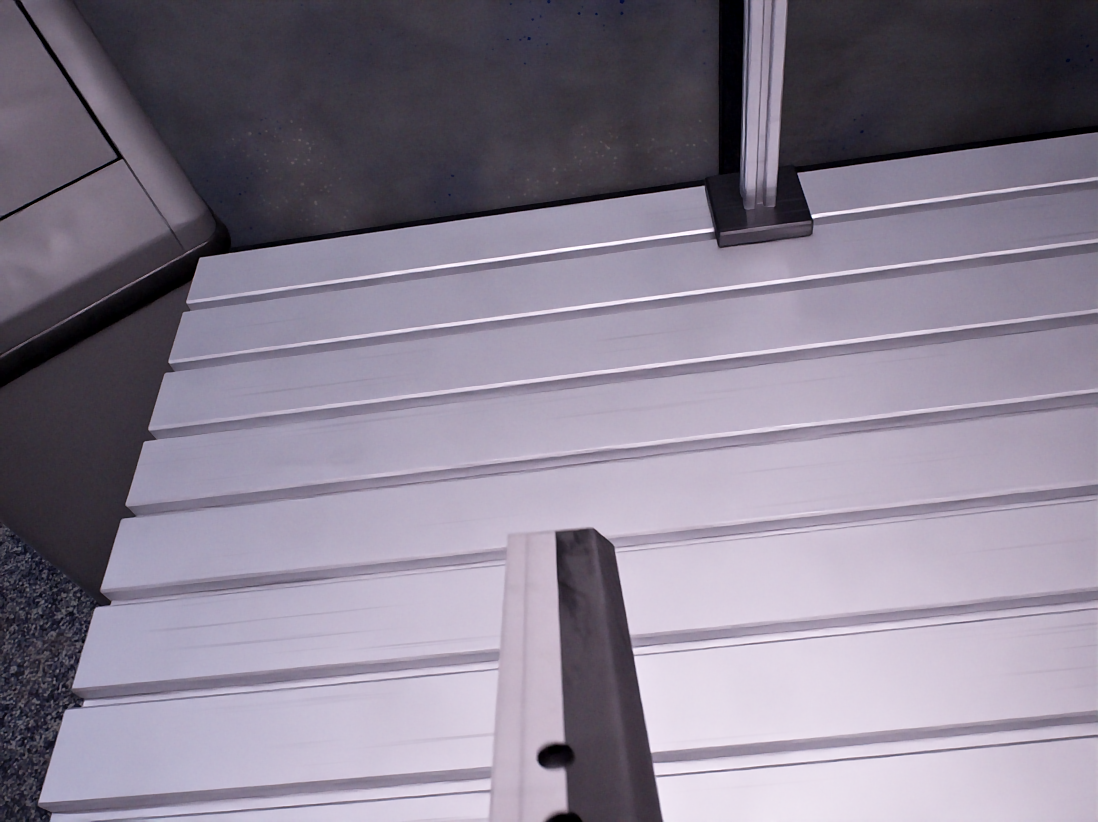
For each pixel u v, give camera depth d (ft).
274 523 1.603
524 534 0.303
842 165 5.243
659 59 4.708
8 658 4.398
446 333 1.867
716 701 1.298
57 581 4.640
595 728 0.204
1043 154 1.910
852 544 1.418
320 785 1.311
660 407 1.639
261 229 5.477
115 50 4.525
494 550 1.509
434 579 1.487
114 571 1.588
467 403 1.710
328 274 1.998
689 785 1.232
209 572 1.558
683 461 1.560
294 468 1.673
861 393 1.595
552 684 0.222
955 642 1.300
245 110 4.832
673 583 1.421
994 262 1.773
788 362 1.661
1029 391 1.547
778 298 1.762
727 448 1.611
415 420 1.703
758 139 1.743
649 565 1.447
